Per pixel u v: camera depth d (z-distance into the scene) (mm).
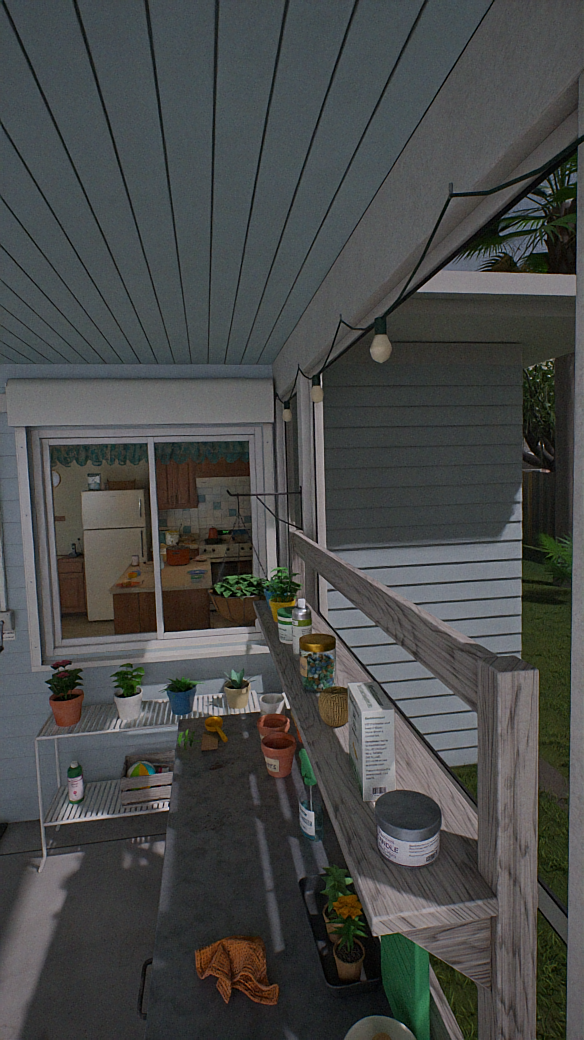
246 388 2769
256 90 827
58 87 808
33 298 1749
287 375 2436
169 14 686
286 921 1137
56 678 2528
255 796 1579
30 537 2738
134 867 2545
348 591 1268
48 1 662
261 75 796
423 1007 789
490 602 3252
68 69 773
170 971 1030
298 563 2057
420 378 3073
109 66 770
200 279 1622
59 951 2105
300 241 1375
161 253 1424
